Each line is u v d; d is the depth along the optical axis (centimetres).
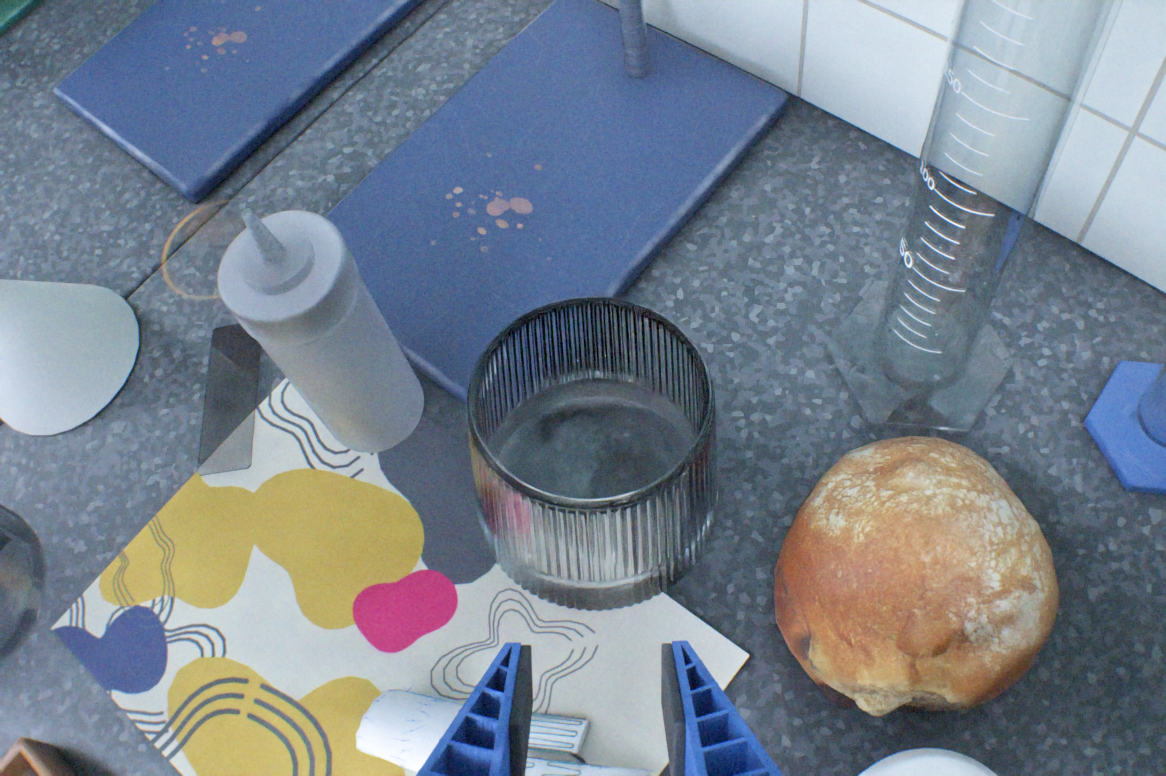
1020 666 33.2
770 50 48.6
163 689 39.0
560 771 34.8
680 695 17.5
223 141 51.4
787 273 45.4
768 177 48.0
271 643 39.5
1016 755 34.8
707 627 38.1
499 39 54.2
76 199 52.4
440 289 45.5
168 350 47.1
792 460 41.3
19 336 42.8
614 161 47.9
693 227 47.1
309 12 55.3
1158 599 36.8
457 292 45.4
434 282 45.8
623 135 48.6
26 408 44.7
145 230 50.7
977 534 32.7
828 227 46.4
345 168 51.1
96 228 51.2
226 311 47.7
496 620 39.1
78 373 44.7
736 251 46.3
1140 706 35.0
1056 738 34.9
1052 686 35.8
